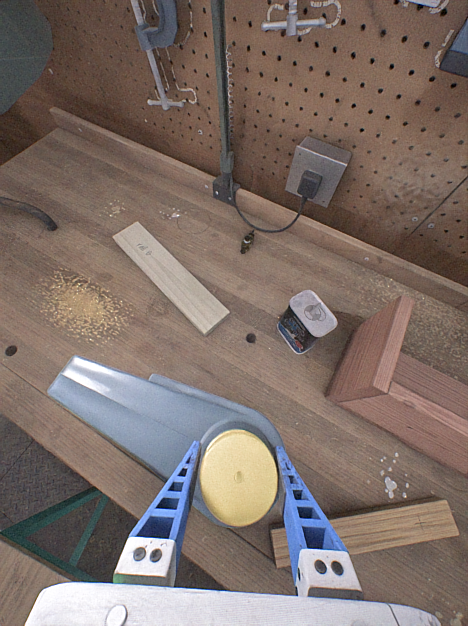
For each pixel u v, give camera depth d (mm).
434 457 390
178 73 462
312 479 387
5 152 1197
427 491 386
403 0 275
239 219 599
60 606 76
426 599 335
